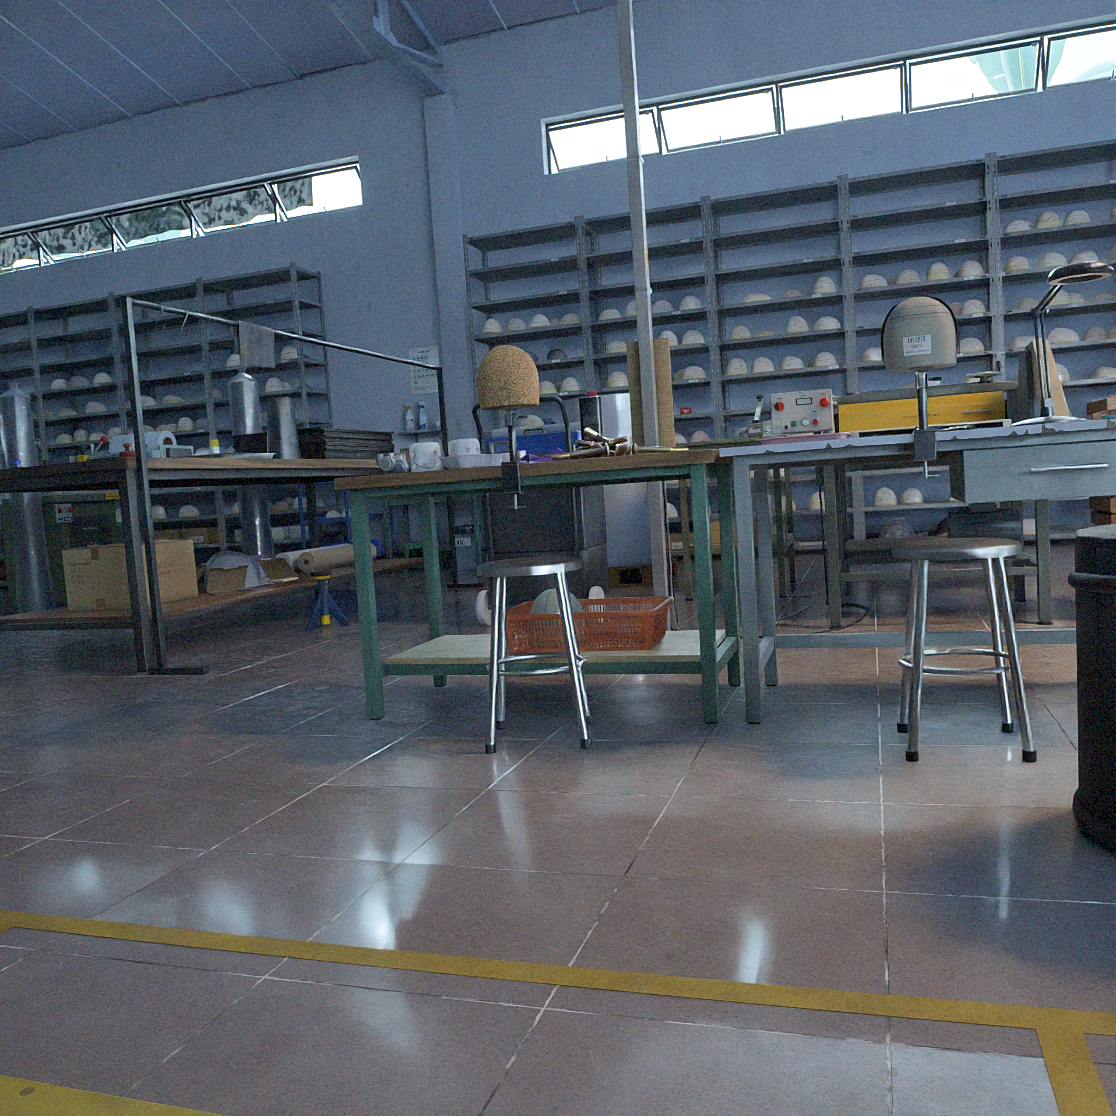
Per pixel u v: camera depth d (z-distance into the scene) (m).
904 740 2.335
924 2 7.370
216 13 8.173
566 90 8.285
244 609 6.441
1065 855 1.596
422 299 8.876
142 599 4.121
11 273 10.305
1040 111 7.201
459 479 2.748
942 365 2.355
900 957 1.305
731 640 2.985
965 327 7.506
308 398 9.336
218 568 4.919
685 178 8.051
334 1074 1.125
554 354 7.999
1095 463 2.241
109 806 2.237
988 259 7.279
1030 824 1.743
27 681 4.097
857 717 2.581
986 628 3.786
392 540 9.042
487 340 8.477
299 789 2.276
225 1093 1.101
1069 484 2.298
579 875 1.661
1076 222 6.741
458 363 8.699
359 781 2.309
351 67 8.874
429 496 3.329
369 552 2.917
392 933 1.486
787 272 7.764
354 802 2.150
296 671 3.901
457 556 8.529
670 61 7.996
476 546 8.327
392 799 2.154
